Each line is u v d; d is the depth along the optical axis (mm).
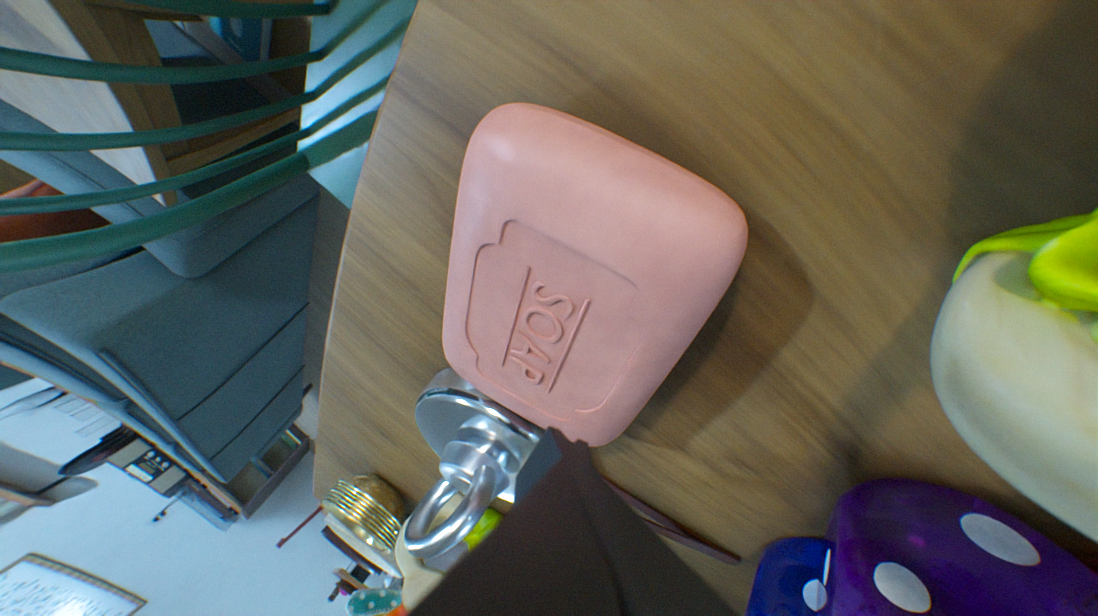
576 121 93
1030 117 67
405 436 268
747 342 123
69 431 2959
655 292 92
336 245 1533
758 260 107
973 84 67
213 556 2935
